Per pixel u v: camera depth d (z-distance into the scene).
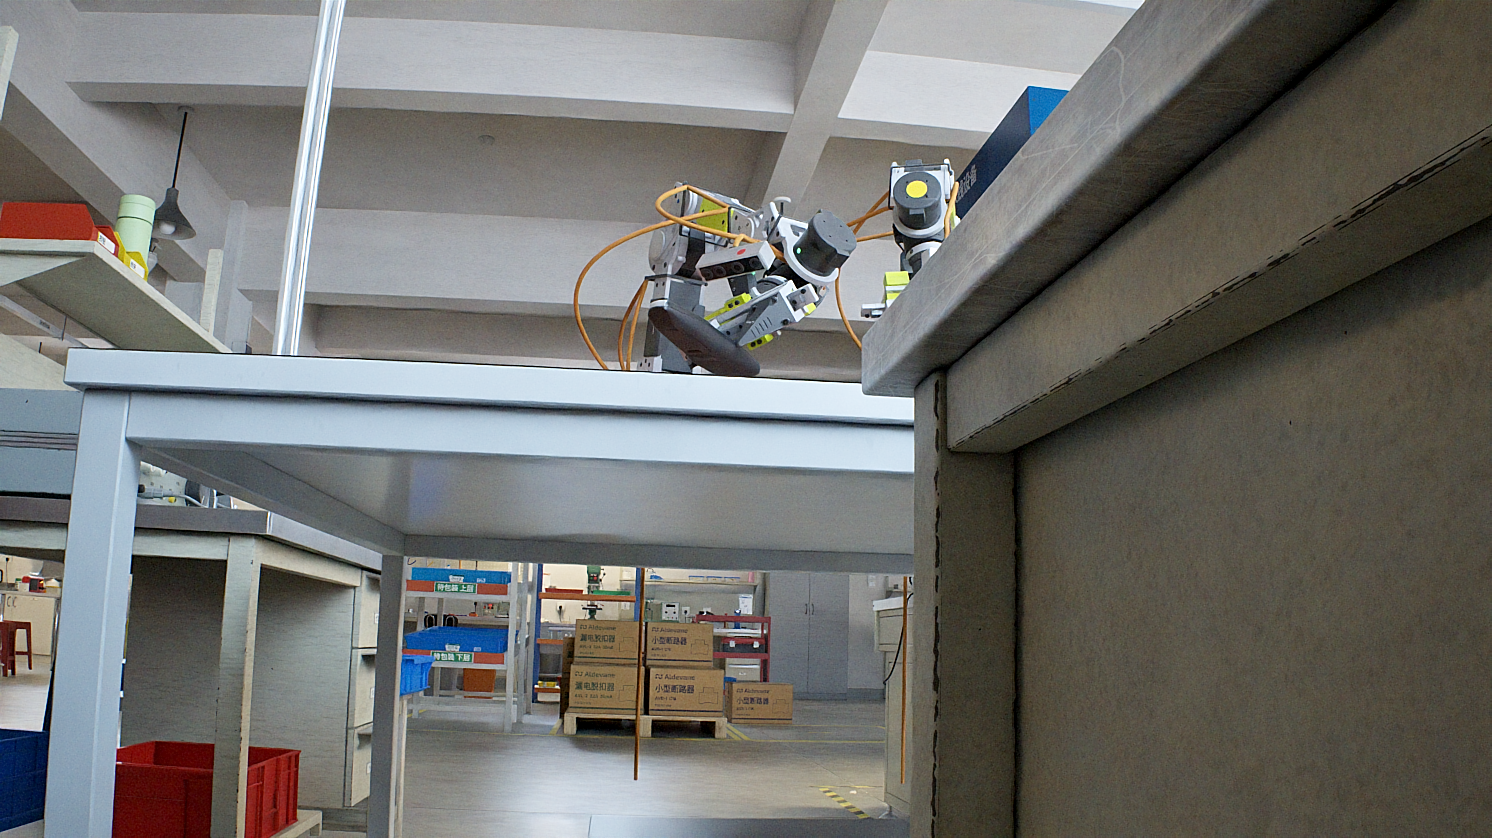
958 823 0.486
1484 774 0.217
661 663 7.672
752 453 0.704
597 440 0.696
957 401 0.500
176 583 2.267
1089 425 0.438
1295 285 0.267
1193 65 0.244
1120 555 0.404
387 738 1.568
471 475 0.998
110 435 0.663
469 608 12.362
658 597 12.582
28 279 1.747
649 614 12.538
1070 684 0.442
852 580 12.906
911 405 0.710
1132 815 0.379
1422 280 0.245
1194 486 0.352
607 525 1.393
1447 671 0.231
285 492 1.020
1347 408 0.274
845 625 12.365
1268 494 0.309
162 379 0.663
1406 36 0.203
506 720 6.608
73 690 0.635
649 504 1.169
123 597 0.670
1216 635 0.333
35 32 4.778
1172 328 0.308
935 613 0.502
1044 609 0.475
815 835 1.253
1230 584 0.327
